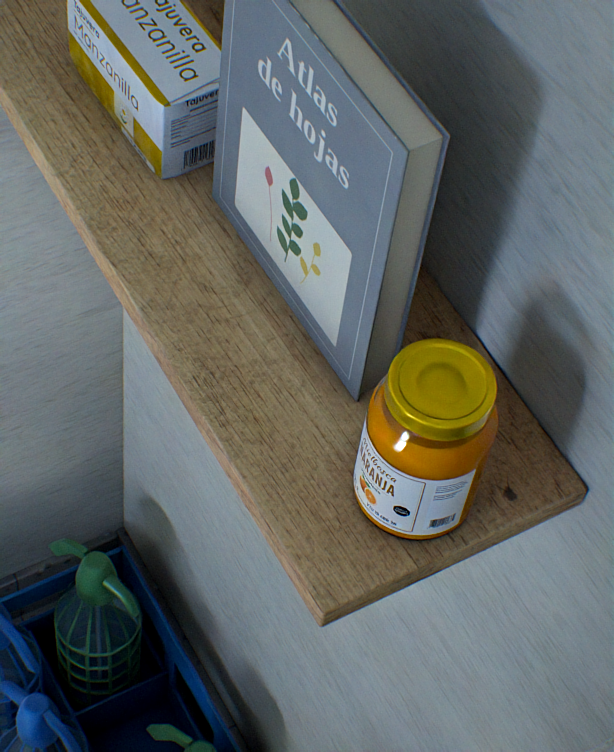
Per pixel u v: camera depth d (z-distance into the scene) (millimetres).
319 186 925
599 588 1016
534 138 891
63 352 1737
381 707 1467
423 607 1288
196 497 1750
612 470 948
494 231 968
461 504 923
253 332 1021
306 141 918
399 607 1335
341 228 921
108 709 1985
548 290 938
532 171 905
